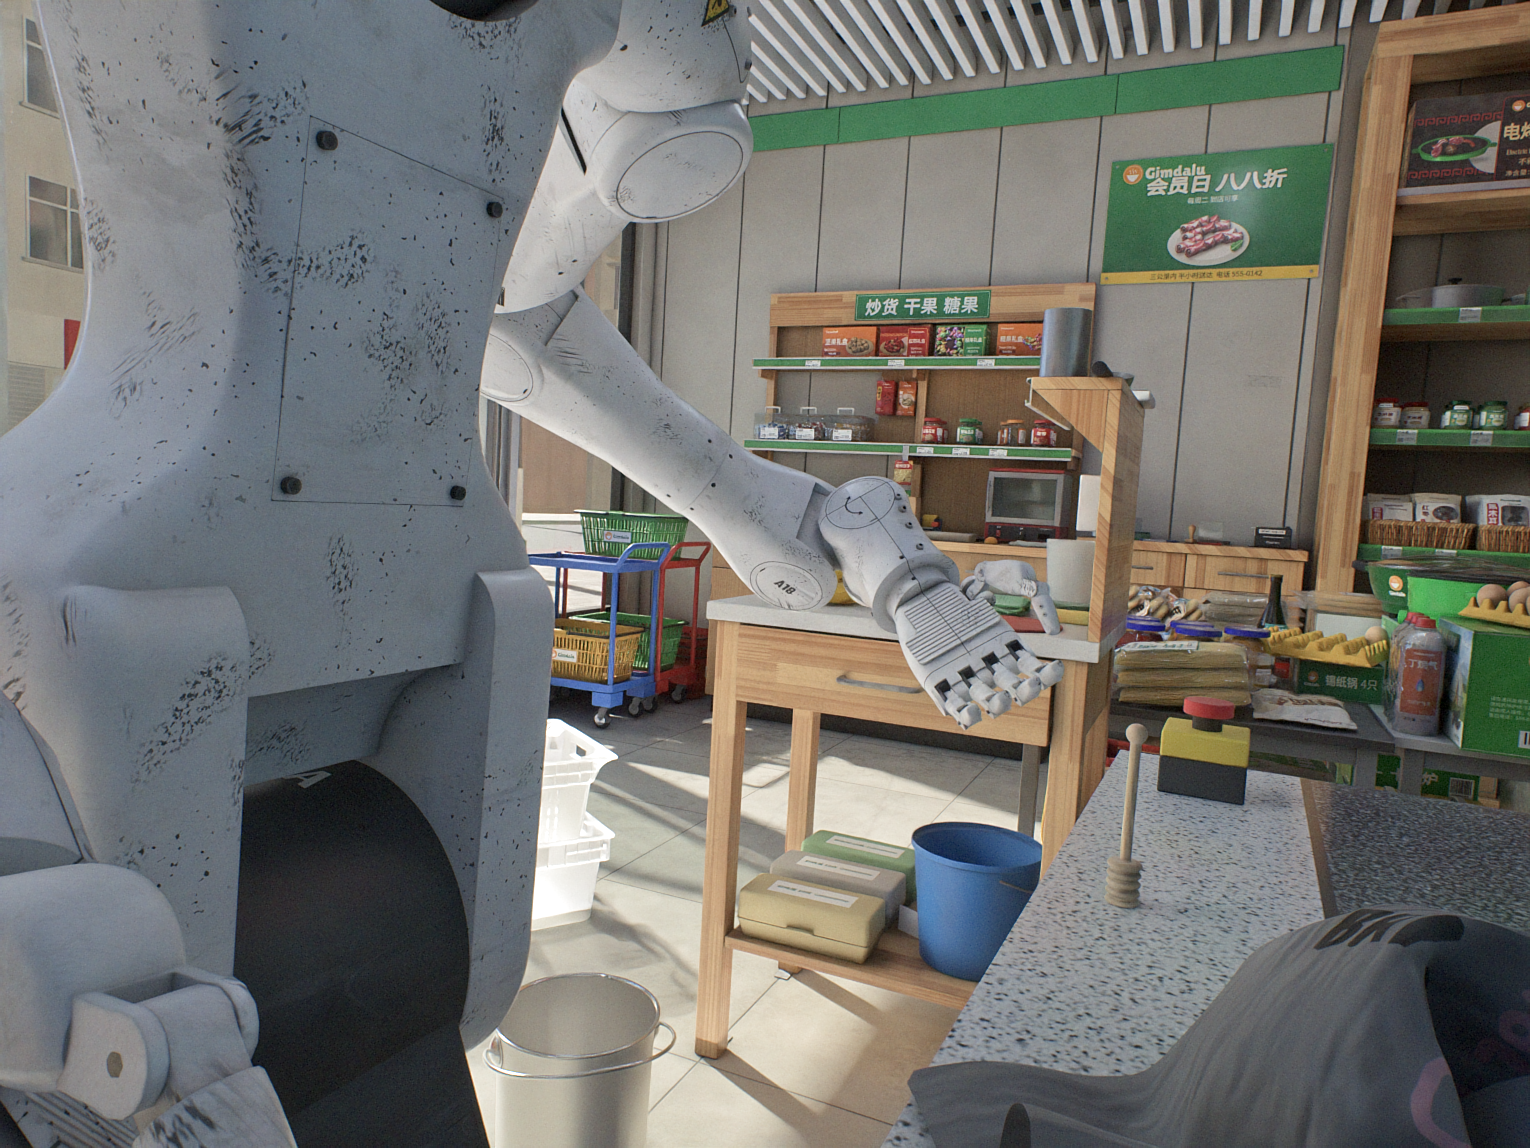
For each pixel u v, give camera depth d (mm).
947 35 4047
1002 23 3930
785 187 4807
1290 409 3975
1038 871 1647
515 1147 1375
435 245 361
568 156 568
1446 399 3767
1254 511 4043
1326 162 3885
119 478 305
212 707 306
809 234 4767
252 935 348
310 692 382
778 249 4836
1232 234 4026
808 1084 1702
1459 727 1700
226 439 312
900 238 4587
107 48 311
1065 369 1457
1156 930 579
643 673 4383
